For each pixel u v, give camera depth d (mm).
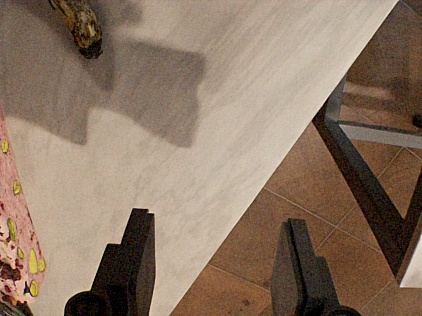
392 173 1104
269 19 162
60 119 189
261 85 180
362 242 1247
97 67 174
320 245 1255
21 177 207
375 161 1084
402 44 889
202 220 223
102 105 185
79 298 100
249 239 1241
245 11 160
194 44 169
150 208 219
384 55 911
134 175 207
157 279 248
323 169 1103
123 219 223
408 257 429
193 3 158
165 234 229
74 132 193
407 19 849
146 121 191
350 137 832
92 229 227
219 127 192
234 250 1265
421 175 409
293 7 158
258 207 1176
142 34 166
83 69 175
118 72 176
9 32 160
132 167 205
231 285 1349
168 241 231
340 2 156
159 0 157
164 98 184
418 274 436
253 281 1338
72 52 169
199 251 235
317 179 1121
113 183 210
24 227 213
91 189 212
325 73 176
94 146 198
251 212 1186
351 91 972
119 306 105
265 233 1228
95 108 186
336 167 1099
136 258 112
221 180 209
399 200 1155
